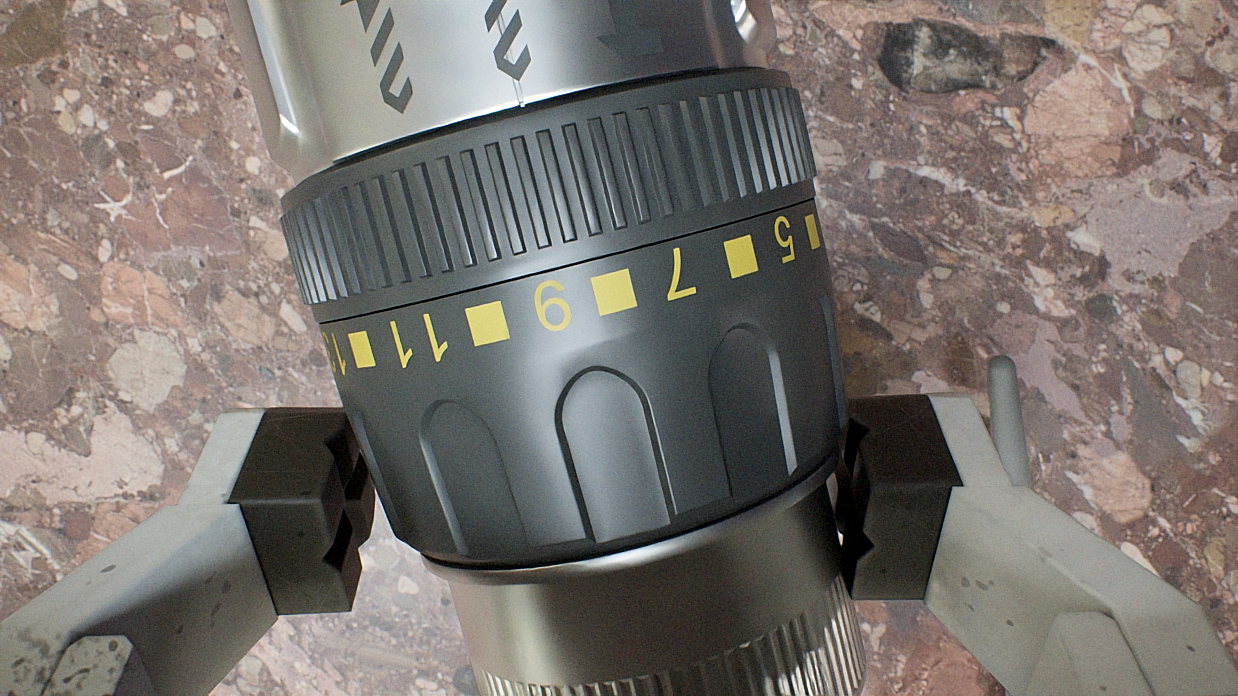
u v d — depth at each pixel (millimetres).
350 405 102
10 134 299
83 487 311
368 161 88
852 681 108
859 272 314
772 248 94
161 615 96
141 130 300
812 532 105
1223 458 325
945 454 106
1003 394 281
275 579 108
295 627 318
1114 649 84
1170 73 311
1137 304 319
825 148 309
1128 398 322
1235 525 328
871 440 108
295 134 95
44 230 302
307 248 96
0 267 303
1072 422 322
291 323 308
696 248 89
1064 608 93
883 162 311
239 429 110
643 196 86
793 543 102
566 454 89
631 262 87
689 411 90
